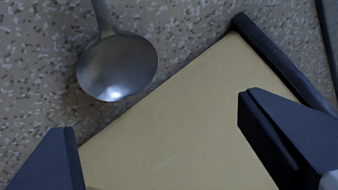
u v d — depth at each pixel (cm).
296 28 34.2
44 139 9.1
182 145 28.4
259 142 9.5
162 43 29.0
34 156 8.7
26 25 23.8
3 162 29.4
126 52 27.4
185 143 28.4
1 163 29.4
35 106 27.6
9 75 25.3
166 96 30.0
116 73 28.2
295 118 9.2
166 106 29.7
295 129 8.9
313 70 39.0
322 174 7.8
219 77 29.2
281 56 27.8
